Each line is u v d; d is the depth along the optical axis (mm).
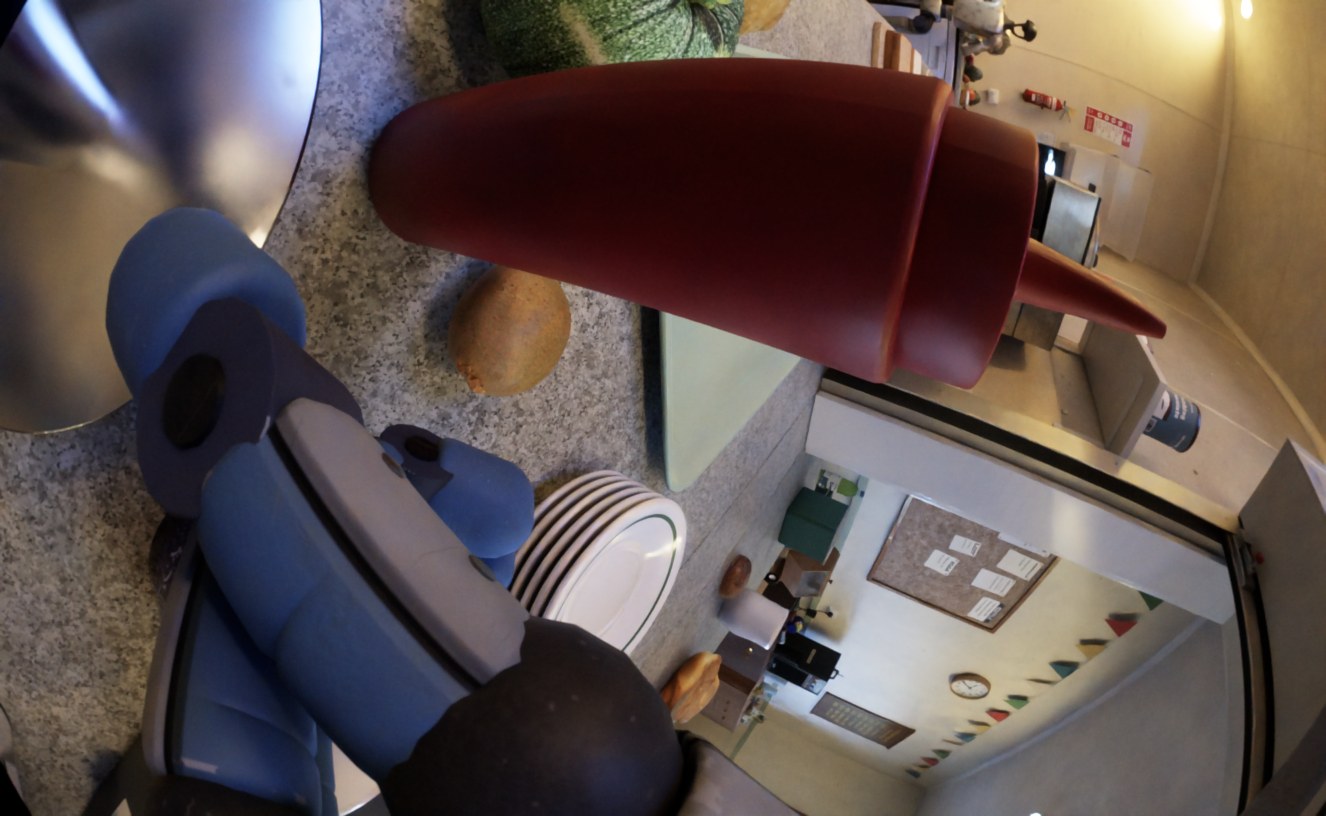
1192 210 1667
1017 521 651
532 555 219
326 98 97
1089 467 581
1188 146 1472
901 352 66
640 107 67
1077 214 647
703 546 552
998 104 2295
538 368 171
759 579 980
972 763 2864
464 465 58
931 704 2766
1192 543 446
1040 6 1680
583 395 266
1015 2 1776
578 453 281
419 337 165
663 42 112
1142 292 1503
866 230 53
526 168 80
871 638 2769
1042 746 2128
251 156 76
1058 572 1716
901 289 54
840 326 63
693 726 4493
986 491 667
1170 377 875
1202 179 1500
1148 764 990
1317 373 571
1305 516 206
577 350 249
